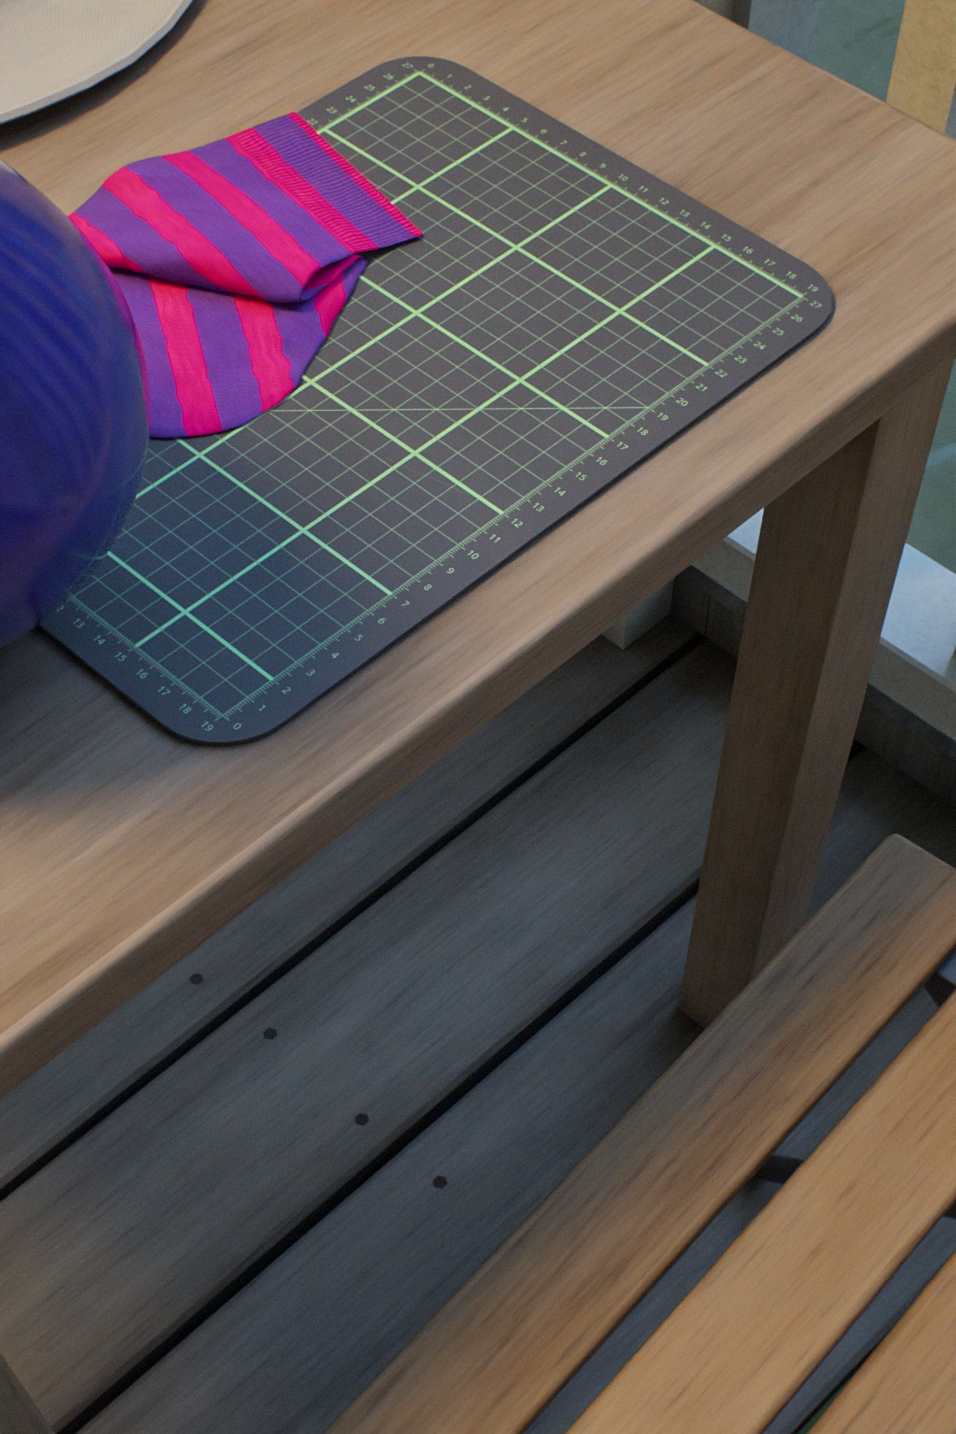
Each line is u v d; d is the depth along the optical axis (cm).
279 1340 126.0
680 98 83.7
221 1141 133.5
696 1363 79.7
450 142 81.7
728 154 81.7
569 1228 82.8
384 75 84.1
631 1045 137.4
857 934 90.6
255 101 83.7
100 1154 133.0
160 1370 124.9
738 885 120.7
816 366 74.9
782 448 72.8
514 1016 138.6
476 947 141.7
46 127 82.8
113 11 85.8
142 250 76.1
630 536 70.3
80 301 58.3
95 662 66.9
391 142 81.7
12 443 56.1
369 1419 78.5
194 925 63.0
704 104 83.5
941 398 88.1
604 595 69.3
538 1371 79.5
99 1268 128.6
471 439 72.5
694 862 145.5
